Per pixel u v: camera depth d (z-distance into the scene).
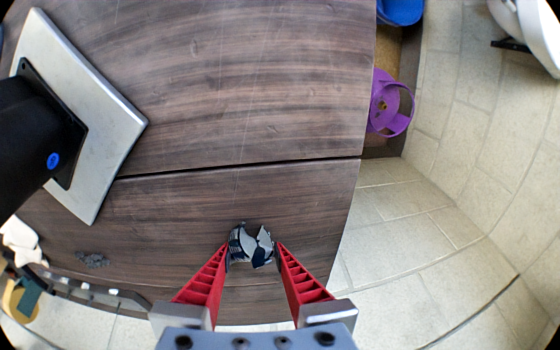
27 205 0.122
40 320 0.199
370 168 0.894
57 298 0.282
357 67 0.108
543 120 0.226
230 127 0.120
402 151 0.977
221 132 0.121
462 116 0.550
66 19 0.056
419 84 0.755
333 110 0.122
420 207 0.636
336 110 0.122
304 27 0.092
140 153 0.120
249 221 0.166
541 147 0.246
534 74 0.218
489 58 0.361
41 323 0.194
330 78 0.110
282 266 0.133
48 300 0.262
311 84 0.112
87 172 0.109
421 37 0.647
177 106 0.108
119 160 0.110
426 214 0.604
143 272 0.200
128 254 0.178
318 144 0.134
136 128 0.101
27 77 0.056
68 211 0.136
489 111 0.425
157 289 0.226
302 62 0.104
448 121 0.631
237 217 0.162
